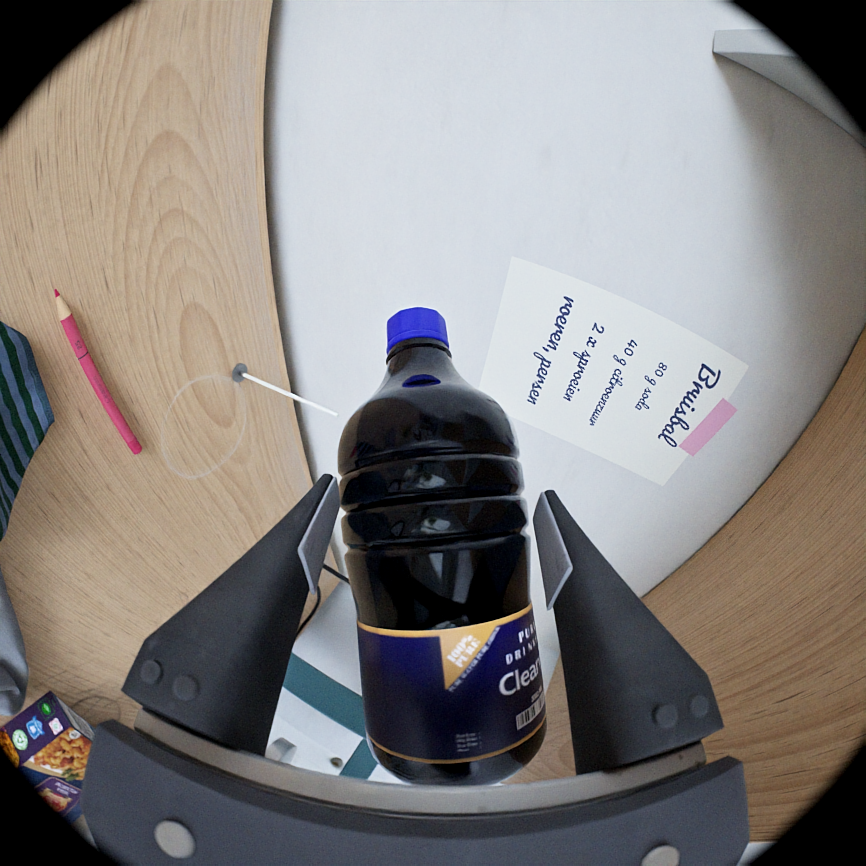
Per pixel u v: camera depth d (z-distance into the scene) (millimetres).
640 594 294
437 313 129
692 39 51
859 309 79
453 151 149
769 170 77
